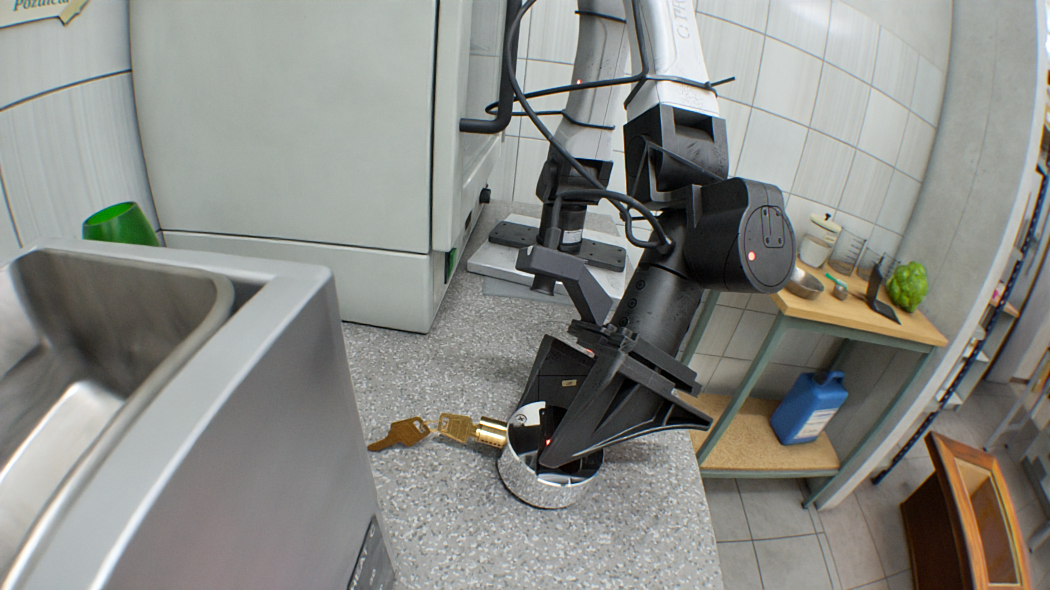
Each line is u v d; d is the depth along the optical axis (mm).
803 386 995
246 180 332
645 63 243
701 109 250
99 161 273
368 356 371
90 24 196
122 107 282
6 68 123
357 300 391
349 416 114
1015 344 1368
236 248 378
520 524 242
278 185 331
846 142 761
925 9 428
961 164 538
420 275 364
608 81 263
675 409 249
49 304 105
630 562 218
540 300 475
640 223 1027
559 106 894
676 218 268
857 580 789
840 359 1091
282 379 75
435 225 337
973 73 386
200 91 284
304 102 285
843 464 947
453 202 330
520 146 966
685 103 248
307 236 358
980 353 1204
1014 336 1341
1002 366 1522
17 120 158
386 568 172
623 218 282
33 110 172
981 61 333
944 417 1387
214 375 60
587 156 442
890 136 700
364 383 341
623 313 275
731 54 733
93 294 99
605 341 248
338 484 109
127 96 283
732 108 808
